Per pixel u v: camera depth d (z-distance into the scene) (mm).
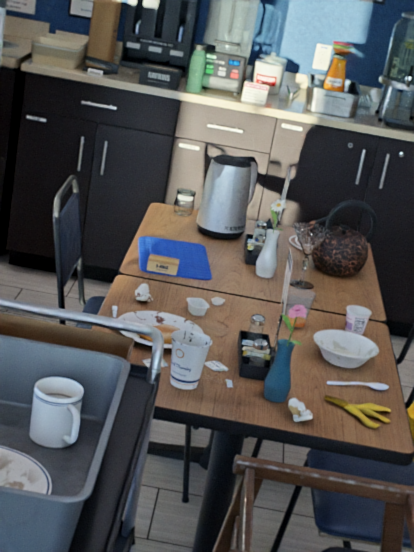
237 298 2997
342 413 2426
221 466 2725
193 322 2780
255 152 4725
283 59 5151
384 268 4849
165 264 3066
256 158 4733
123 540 2257
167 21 4943
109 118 4727
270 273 3192
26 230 4923
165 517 3295
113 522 1672
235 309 2916
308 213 4794
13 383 1955
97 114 4725
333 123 4632
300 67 5259
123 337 2095
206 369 2524
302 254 3468
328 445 2302
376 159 4693
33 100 4727
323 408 2433
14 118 4903
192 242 3396
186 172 4777
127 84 4647
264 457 3748
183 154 4752
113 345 2101
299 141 4694
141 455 2206
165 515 3305
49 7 5261
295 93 5016
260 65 4917
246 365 2504
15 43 5088
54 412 1813
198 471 3584
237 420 2308
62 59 4710
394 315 4917
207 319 2815
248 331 2694
